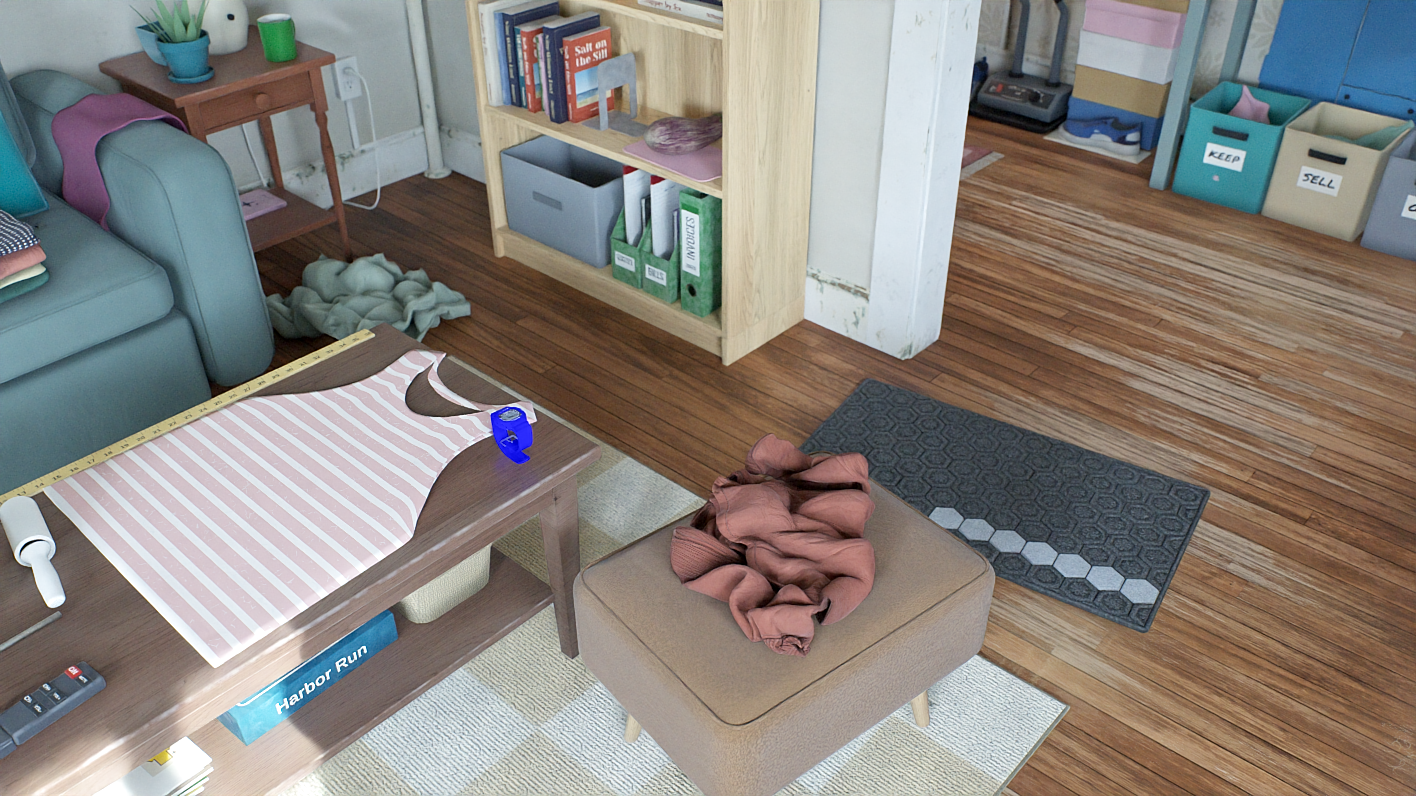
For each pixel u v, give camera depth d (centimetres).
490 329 282.4
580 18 271.2
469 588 182.6
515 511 165.5
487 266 310.0
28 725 124.4
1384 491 226.7
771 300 270.8
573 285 299.3
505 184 300.6
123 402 225.0
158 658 135.0
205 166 218.8
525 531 218.8
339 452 167.3
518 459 166.0
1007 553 211.6
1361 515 220.7
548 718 181.4
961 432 243.2
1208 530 217.7
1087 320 283.1
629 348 274.4
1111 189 347.7
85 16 273.9
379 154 349.8
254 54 279.5
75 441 220.5
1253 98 344.2
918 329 266.8
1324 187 315.7
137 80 264.9
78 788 127.0
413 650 174.9
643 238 273.8
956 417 247.7
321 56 277.3
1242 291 294.6
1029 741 176.6
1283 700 183.2
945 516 220.5
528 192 295.1
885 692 153.6
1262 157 323.3
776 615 140.6
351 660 170.4
